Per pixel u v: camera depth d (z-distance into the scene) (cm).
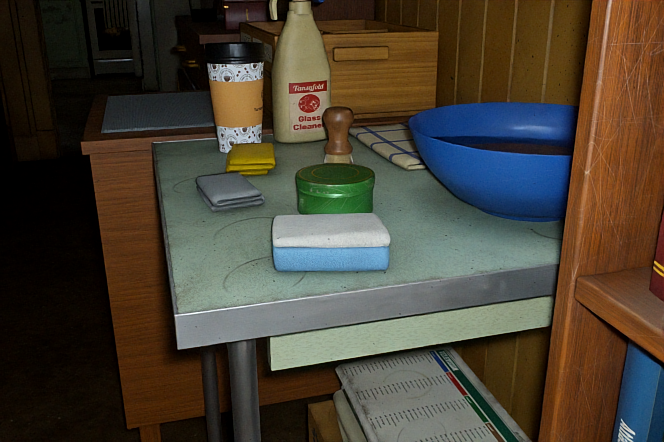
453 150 63.5
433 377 106.4
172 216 71.2
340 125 83.0
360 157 94.1
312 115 101.3
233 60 90.4
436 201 75.4
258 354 127.4
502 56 109.7
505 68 109.2
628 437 45.6
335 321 54.3
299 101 99.7
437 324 63.2
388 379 106.2
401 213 71.7
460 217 70.4
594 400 49.2
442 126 80.8
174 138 108.3
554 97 97.0
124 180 109.3
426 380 105.7
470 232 66.2
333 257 56.4
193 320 50.8
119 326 117.6
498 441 91.6
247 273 57.4
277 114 100.7
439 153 65.7
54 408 161.0
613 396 49.6
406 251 61.7
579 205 43.2
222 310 51.2
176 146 101.0
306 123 101.3
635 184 43.6
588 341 47.1
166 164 91.2
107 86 644.6
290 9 97.3
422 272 57.3
